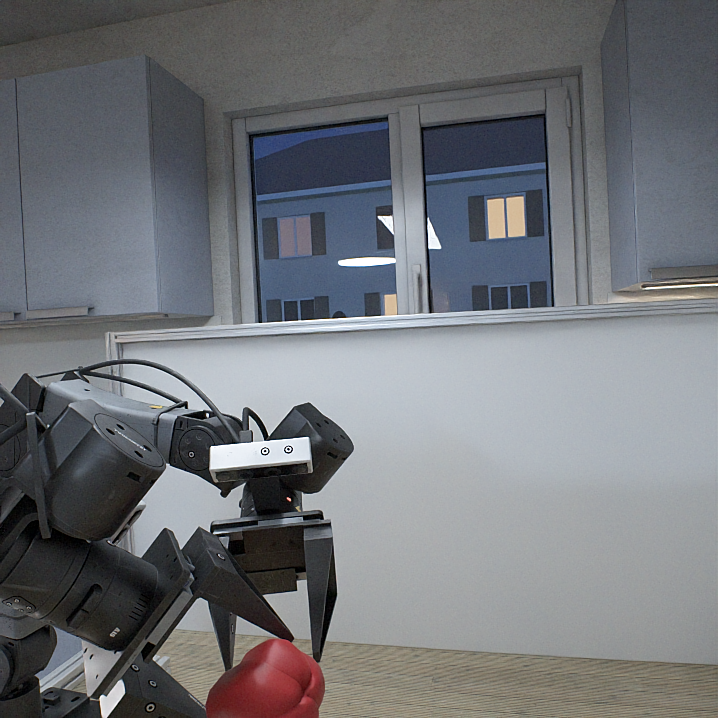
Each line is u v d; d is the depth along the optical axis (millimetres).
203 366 1105
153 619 409
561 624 976
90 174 1721
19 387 693
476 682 919
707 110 1381
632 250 1476
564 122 1819
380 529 1040
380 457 1035
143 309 1703
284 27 1944
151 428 654
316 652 490
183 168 1861
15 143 1769
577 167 1837
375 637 1051
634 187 1430
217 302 2032
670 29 1390
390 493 1034
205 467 632
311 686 421
